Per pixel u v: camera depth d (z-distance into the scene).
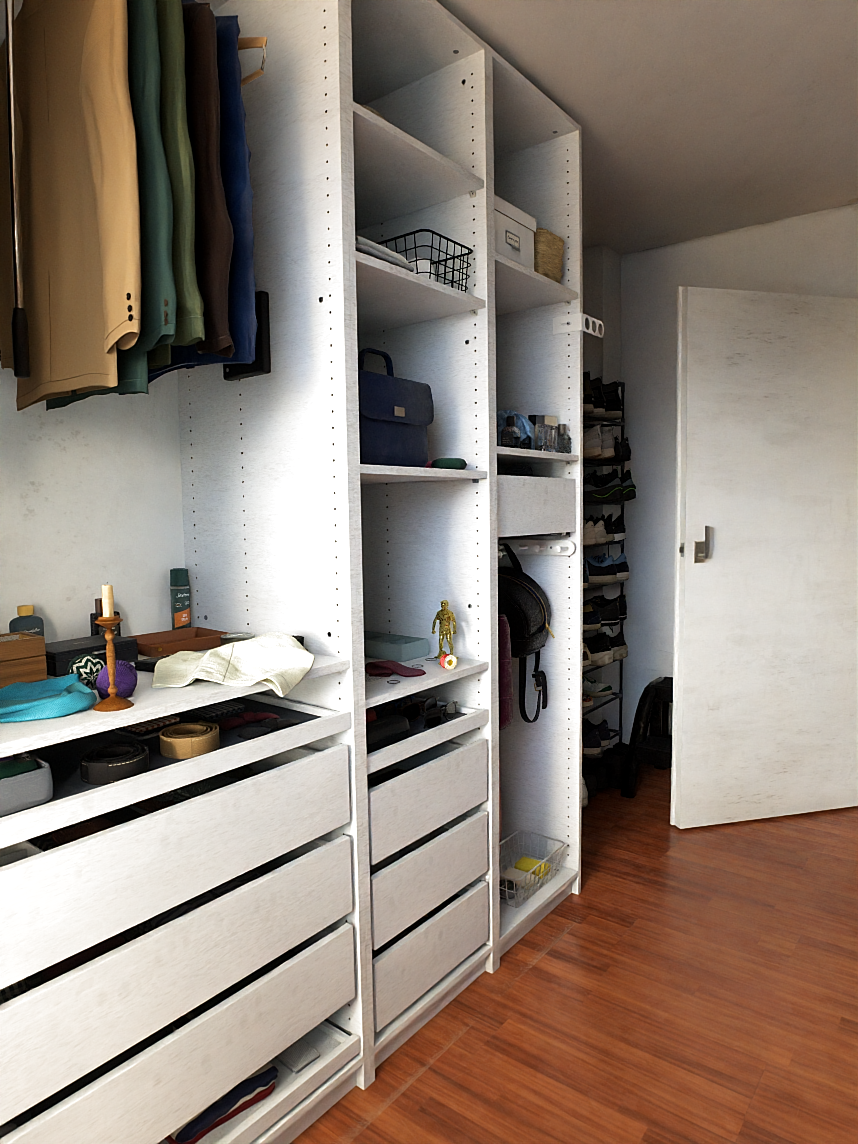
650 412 3.389
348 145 1.386
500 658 1.919
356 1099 1.505
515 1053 1.630
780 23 1.737
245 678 1.280
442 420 1.887
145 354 1.188
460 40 1.693
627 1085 1.528
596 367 3.326
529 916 2.068
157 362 1.254
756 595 2.731
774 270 3.012
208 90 1.200
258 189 1.521
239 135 1.271
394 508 2.011
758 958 1.956
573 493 2.198
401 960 1.620
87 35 1.111
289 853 1.571
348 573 1.440
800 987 1.829
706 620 2.695
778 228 2.989
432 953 1.711
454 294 1.677
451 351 1.854
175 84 1.165
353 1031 1.535
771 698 2.781
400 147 1.548
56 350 1.239
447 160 1.637
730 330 2.624
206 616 1.743
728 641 2.722
